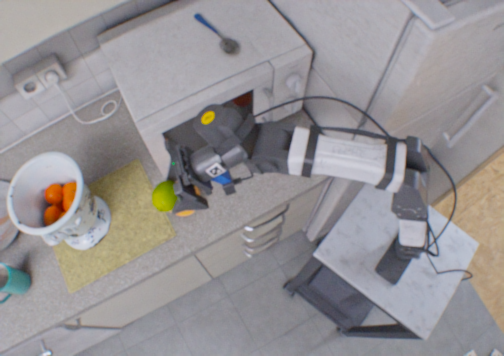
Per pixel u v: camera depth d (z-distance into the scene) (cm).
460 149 136.6
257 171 60.0
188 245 94.8
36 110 102.7
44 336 102.8
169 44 86.8
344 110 91.2
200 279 151.7
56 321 86.8
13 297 89.0
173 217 97.8
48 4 48.2
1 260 93.1
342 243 91.9
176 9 92.0
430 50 56.3
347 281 90.2
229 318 172.2
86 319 114.3
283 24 88.8
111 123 110.0
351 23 70.4
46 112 105.8
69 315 87.5
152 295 132.1
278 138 57.7
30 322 86.5
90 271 91.7
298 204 128.2
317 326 169.8
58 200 85.5
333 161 54.9
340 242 92.0
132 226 96.5
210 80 82.0
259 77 83.4
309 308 173.3
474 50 68.1
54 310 87.9
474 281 175.0
